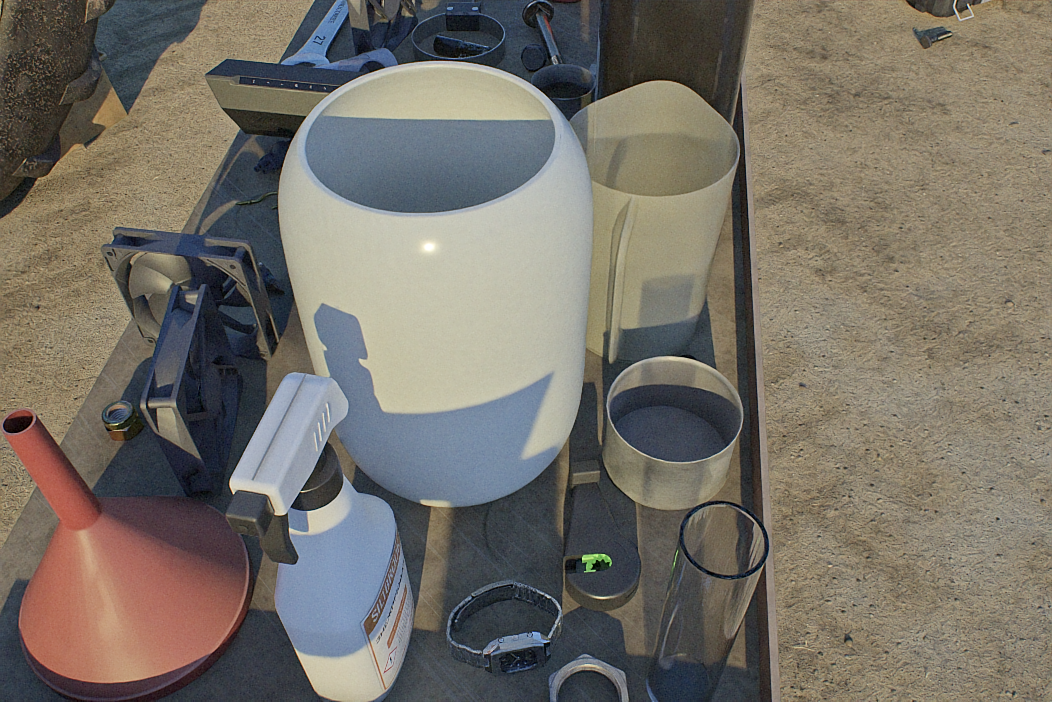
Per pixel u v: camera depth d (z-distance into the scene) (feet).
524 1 4.039
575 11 3.975
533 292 1.677
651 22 2.396
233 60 2.982
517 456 2.023
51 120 7.371
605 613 2.117
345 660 1.754
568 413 2.095
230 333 2.720
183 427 2.106
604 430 2.468
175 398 2.050
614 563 2.125
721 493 2.331
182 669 1.983
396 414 1.858
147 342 2.672
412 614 2.046
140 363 2.644
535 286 1.671
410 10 3.812
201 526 2.115
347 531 1.601
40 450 1.667
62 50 7.185
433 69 1.878
